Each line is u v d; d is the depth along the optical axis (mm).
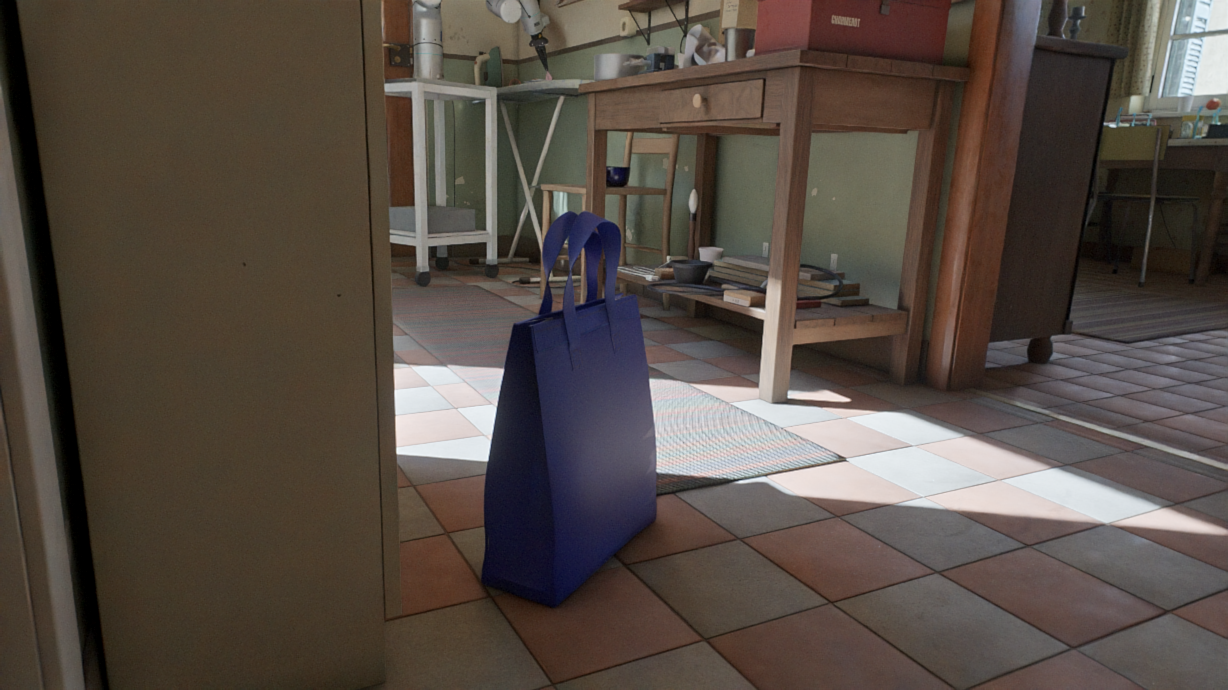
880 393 2061
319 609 820
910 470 1539
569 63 3911
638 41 3328
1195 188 4988
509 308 3022
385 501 829
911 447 1667
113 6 632
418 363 2210
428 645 942
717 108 2026
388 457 820
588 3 3689
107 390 689
